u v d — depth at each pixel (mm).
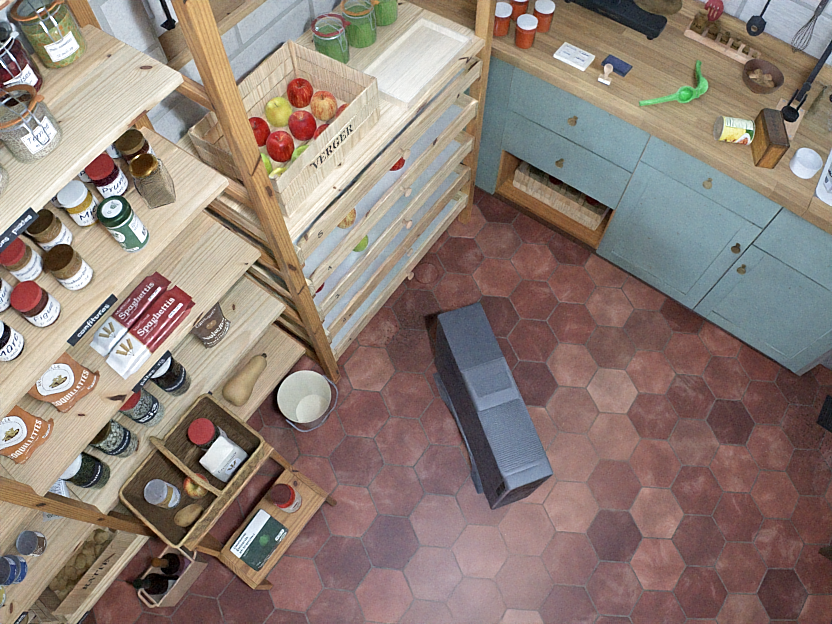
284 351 2277
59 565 1581
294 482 1982
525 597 2007
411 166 1853
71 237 1255
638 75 1854
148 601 2008
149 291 1546
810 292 1881
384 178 1909
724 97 1814
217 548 1909
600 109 1880
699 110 1787
